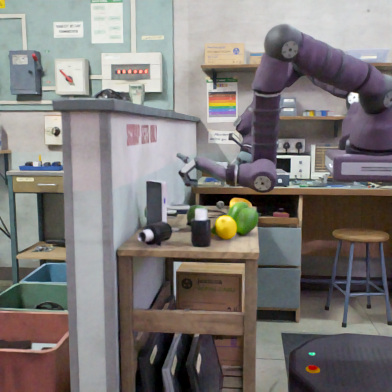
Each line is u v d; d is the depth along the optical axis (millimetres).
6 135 3409
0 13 3286
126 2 3197
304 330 2666
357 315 2880
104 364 1337
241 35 3173
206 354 1793
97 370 1341
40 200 3406
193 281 2154
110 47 3244
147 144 1734
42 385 1403
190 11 3185
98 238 1293
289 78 2041
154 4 3182
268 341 2528
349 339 1949
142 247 1347
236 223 1504
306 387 1600
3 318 1680
